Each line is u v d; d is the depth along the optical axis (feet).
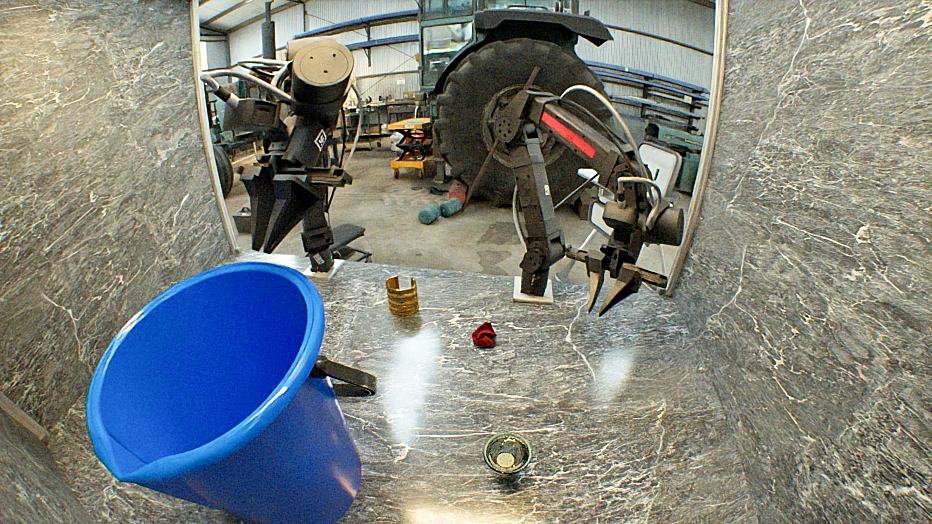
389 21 22.328
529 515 1.037
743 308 1.317
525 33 8.971
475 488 1.161
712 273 1.692
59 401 0.916
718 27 1.159
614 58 21.044
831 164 0.641
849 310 0.573
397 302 2.093
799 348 0.828
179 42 1.565
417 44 23.669
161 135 1.754
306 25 23.212
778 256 1.039
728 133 1.414
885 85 0.321
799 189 0.860
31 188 0.732
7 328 0.623
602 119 8.291
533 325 2.073
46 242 0.886
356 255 8.126
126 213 1.564
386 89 26.507
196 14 1.563
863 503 0.311
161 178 1.874
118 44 1.028
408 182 13.706
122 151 1.400
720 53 1.248
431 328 2.056
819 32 0.510
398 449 1.324
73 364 1.079
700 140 15.962
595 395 1.563
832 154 0.626
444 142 9.761
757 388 1.071
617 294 1.373
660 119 21.177
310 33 22.506
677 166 4.665
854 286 0.557
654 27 18.298
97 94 1.028
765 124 1.039
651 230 1.396
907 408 0.279
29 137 0.648
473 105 8.921
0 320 0.583
